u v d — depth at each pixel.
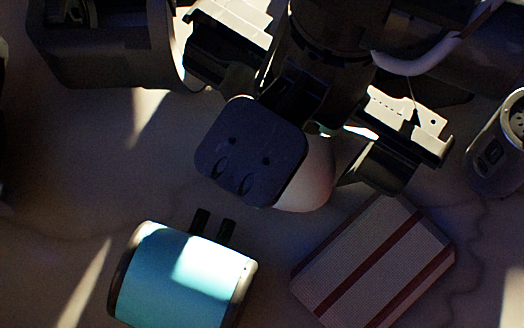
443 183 0.644
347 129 0.542
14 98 0.654
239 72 0.565
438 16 0.409
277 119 0.465
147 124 0.651
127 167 0.641
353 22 0.412
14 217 0.629
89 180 0.638
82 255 0.623
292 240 0.630
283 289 0.620
